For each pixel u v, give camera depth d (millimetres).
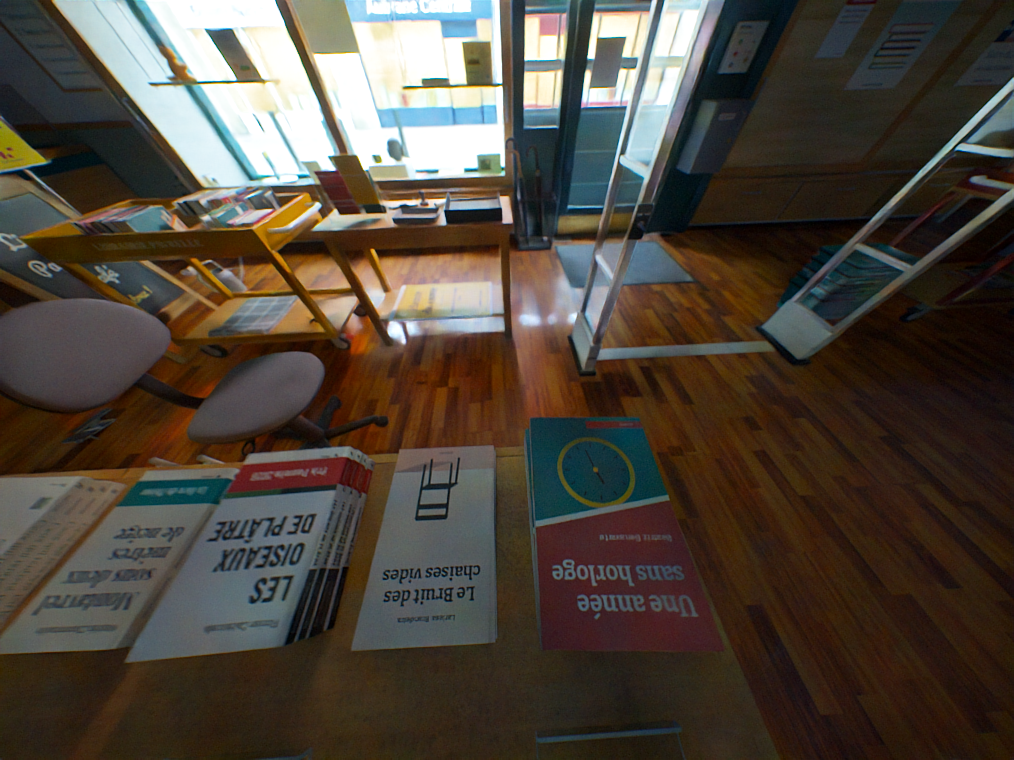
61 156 2380
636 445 343
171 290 1783
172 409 1495
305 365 996
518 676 292
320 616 302
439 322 1976
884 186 2701
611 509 293
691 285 2242
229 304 1870
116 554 343
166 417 1460
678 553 266
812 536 1027
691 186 2646
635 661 297
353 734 268
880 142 2424
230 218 1152
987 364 1590
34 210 1353
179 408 1499
